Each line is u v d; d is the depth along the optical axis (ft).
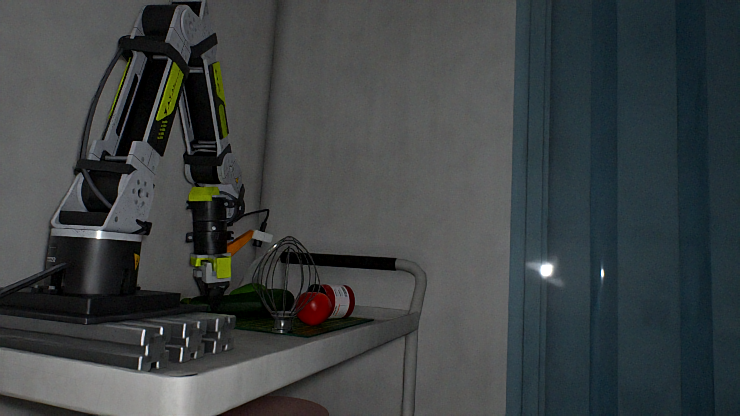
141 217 1.971
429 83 3.894
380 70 4.054
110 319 1.562
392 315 3.316
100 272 1.747
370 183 3.946
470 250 3.609
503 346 3.442
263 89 4.281
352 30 4.194
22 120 2.311
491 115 3.693
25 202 2.331
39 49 2.382
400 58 4.008
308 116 4.223
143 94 2.242
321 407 3.030
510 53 3.710
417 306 3.284
